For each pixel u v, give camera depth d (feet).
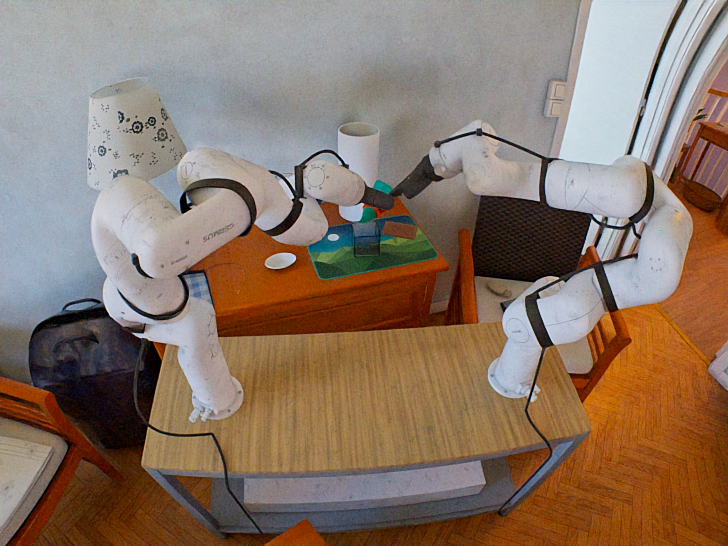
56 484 3.266
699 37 4.791
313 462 2.687
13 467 3.028
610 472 4.608
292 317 3.946
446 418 2.970
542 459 4.872
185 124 3.776
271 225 2.282
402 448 2.784
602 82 6.334
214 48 3.388
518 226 5.160
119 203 1.548
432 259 4.126
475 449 2.767
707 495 4.245
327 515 3.943
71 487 4.214
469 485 3.899
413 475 4.006
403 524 3.915
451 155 2.598
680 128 5.593
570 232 5.081
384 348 3.473
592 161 7.233
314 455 2.728
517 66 4.439
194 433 2.790
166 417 2.866
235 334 3.883
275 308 3.825
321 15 3.496
